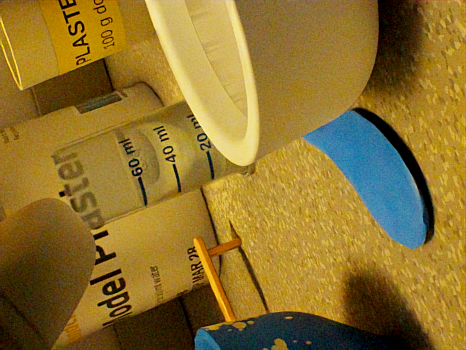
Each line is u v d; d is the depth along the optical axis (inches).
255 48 10.82
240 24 10.68
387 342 16.04
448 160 12.14
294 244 19.79
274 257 21.58
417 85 12.20
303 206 18.35
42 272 8.42
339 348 15.08
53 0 22.76
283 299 22.16
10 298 8.15
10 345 8.24
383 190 14.02
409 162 13.25
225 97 13.75
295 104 11.49
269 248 21.70
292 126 11.81
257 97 11.11
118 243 25.41
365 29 11.44
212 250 23.76
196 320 34.38
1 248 8.37
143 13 23.42
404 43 12.11
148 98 26.75
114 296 26.01
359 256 16.45
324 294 19.09
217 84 13.90
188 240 26.03
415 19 11.60
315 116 11.93
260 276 23.39
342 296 18.08
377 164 13.89
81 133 26.01
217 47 14.12
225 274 27.03
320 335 15.24
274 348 14.95
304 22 10.97
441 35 11.15
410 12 11.65
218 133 13.29
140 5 23.31
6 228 8.63
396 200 13.70
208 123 13.55
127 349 35.66
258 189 20.82
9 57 24.77
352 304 17.70
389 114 13.31
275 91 11.19
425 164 12.80
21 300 8.19
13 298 8.16
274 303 23.07
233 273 26.04
